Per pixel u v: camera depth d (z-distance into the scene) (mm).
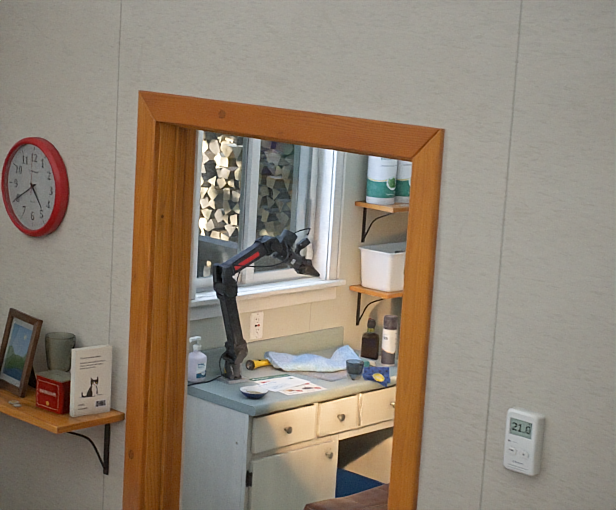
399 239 6534
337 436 5720
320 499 5676
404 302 3081
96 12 3737
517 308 2899
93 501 3916
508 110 2875
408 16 3030
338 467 6390
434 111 3003
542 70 2812
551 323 2846
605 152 2731
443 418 3054
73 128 3843
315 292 6163
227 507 5455
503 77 2877
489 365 2959
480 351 2972
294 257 5697
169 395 3752
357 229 6316
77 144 3836
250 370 5824
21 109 3996
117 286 3769
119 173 3726
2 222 4102
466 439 3016
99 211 3795
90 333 3864
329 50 3191
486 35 2897
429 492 3097
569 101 2776
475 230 2956
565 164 2794
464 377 3006
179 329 3756
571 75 2768
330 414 5638
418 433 3088
